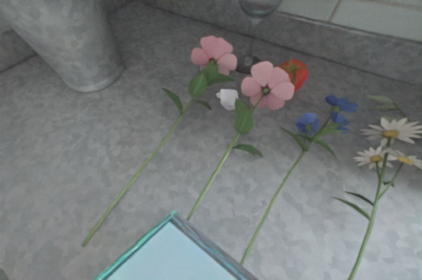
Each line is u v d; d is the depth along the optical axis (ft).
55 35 1.013
